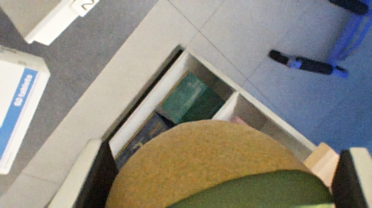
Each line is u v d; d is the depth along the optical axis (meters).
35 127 0.436
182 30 1.603
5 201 1.614
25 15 0.239
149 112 1.630
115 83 1.574
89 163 0.087
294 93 2.309
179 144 0.080
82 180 0.083
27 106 0.370
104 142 0.093
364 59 2.523
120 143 1.642
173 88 1.610
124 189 0.076
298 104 2.401
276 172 0.072
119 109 1.662
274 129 1.449
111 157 0.096
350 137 3.096
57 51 0.399
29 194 1.662
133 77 1.605
